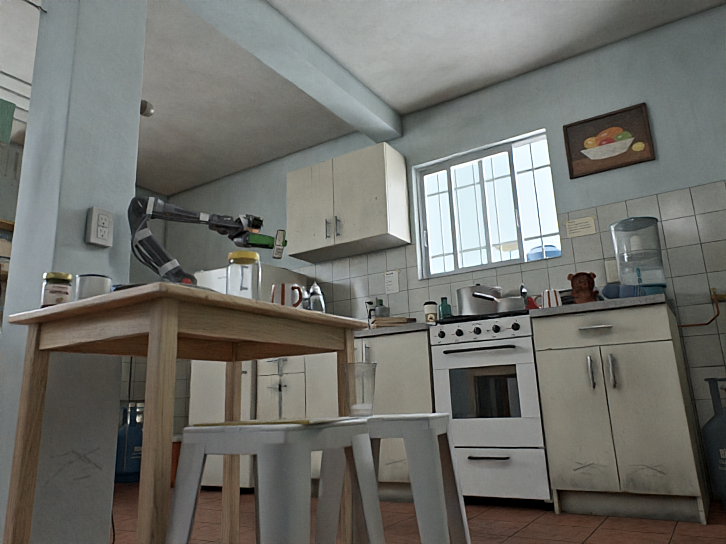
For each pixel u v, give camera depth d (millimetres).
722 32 2901
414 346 2866
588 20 2997
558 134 3269
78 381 1611
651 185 2942
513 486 2480
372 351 2996
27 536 1319
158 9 2791
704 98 2886
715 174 2793
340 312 3867
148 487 1079
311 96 3321
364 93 3486
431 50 3193
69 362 1598
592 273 2547
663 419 2214
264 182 4529
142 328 1202
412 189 3744
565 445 2389
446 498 1515
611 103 3137
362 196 3584
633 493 2271
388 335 2962
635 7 2914
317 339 1613
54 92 1796
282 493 935
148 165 4526
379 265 3766
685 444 2159
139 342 1670
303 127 4008
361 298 3794
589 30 3079
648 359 2281
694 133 2880
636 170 2997
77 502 1554
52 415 1534
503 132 3462
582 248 3067
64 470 1538
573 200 3148
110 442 1663
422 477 1267
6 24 2862
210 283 3743
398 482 2833
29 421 1363
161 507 1082
